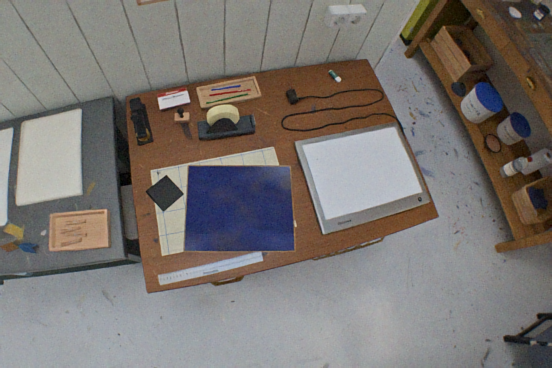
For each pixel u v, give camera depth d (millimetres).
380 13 983
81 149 1011
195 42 965
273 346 1468
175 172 980
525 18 1334
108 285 1592
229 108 922
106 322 1505
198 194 947
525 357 1329
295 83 1129
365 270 1632
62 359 1402
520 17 1299
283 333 1497
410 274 1611
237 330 1506
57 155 983
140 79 1071
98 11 761
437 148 1960
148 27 861
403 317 1508
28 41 776
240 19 912
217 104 1065
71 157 980
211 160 998
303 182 969
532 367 1091
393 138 1013
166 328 1505
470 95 1766
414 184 941
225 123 960
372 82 1140
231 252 877
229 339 1486
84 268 1443
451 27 1959
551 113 1168
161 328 1504
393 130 1026
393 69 2247
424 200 919
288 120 1062
